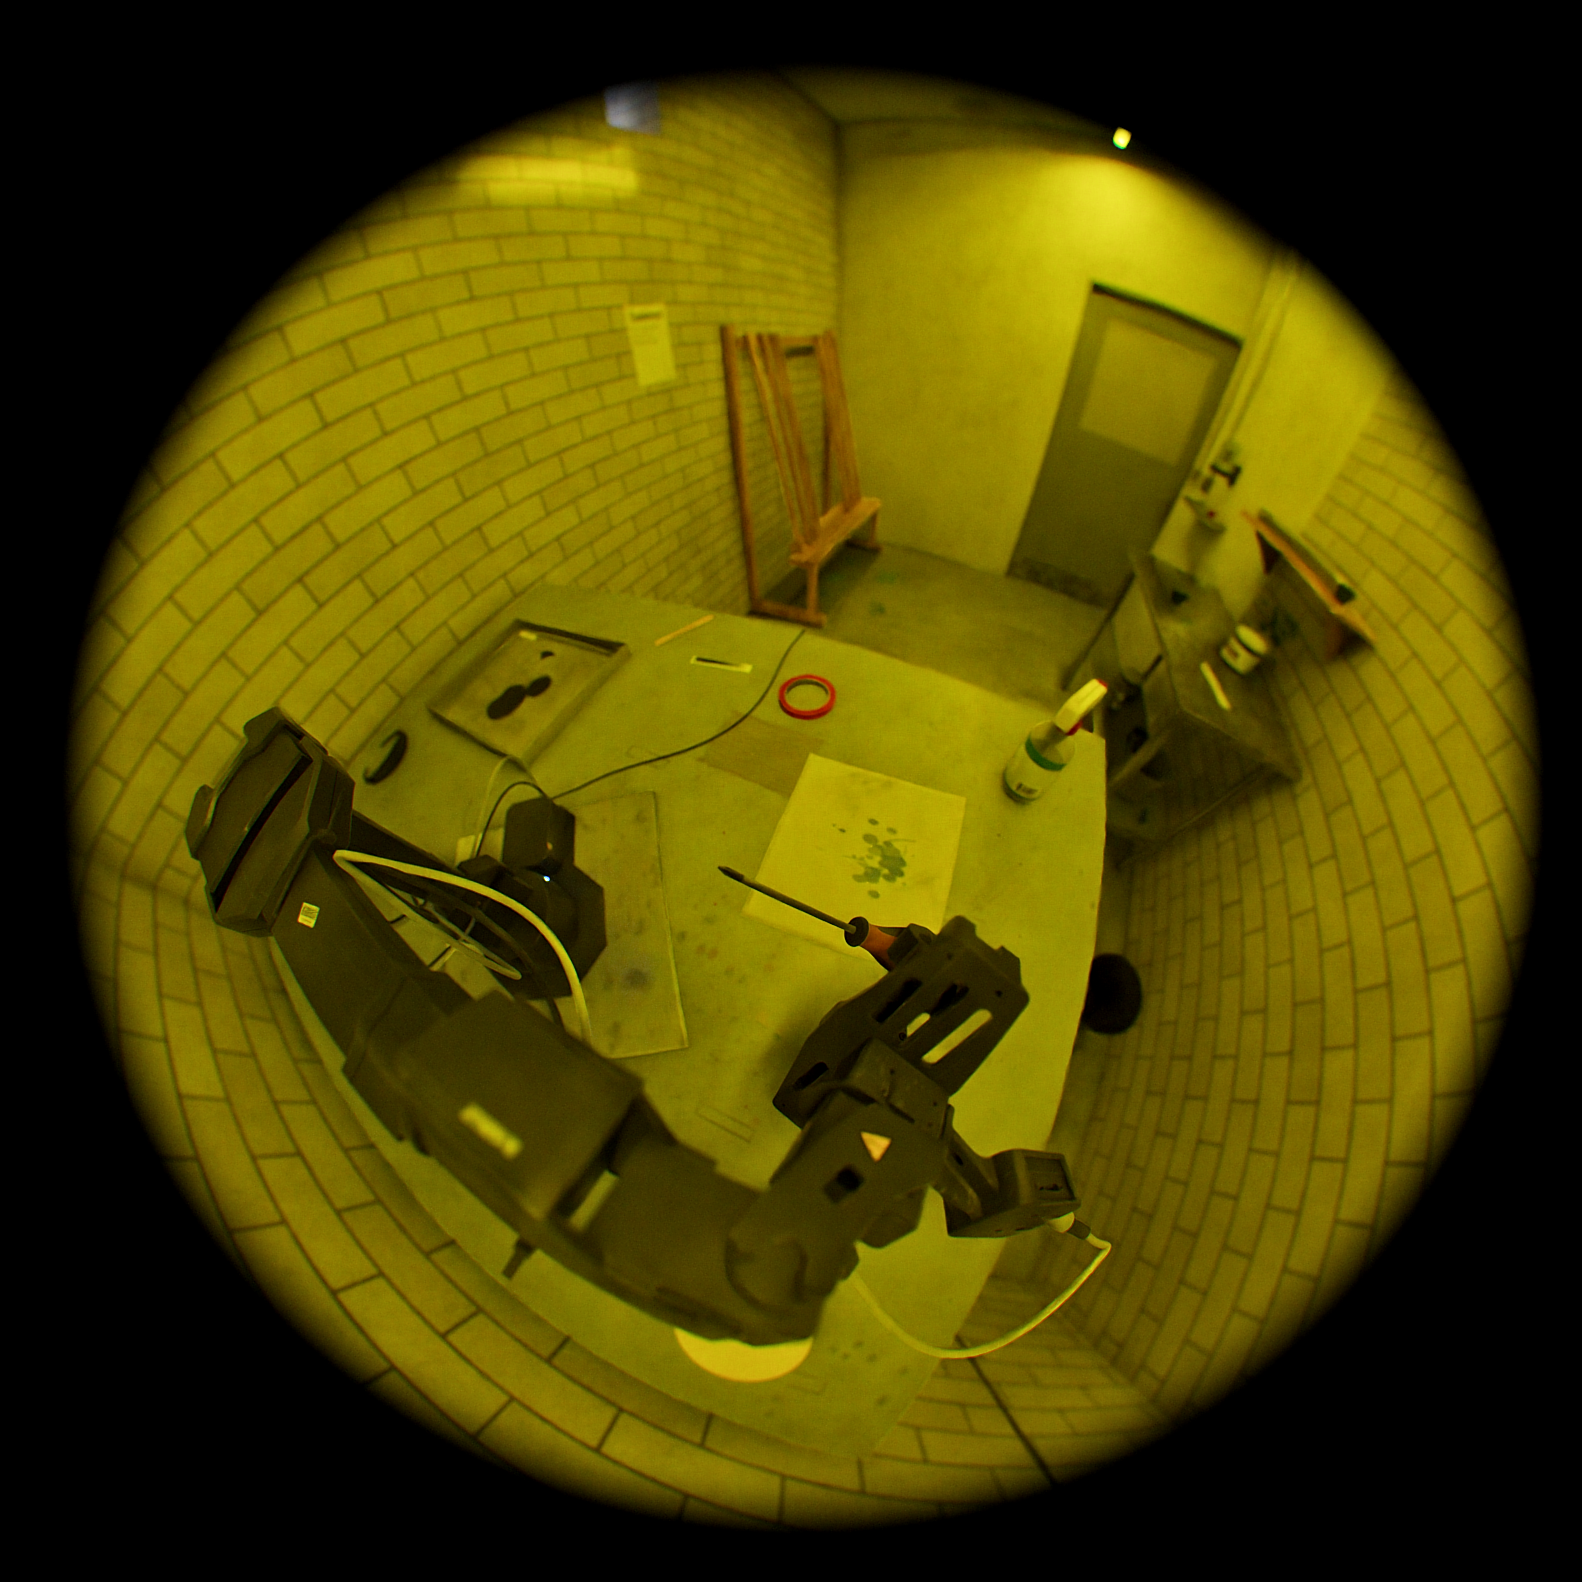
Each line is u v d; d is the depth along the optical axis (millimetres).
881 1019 170
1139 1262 459
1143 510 1823
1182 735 1367
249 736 109
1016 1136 358
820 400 1954
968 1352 69
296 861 97
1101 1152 854
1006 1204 98
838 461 2081
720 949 494
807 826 583
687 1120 383
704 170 456
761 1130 379
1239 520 1027
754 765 640
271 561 364
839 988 467
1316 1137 287
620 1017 436
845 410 1959
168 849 271
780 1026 444
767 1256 60
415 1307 150
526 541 959
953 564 2789
